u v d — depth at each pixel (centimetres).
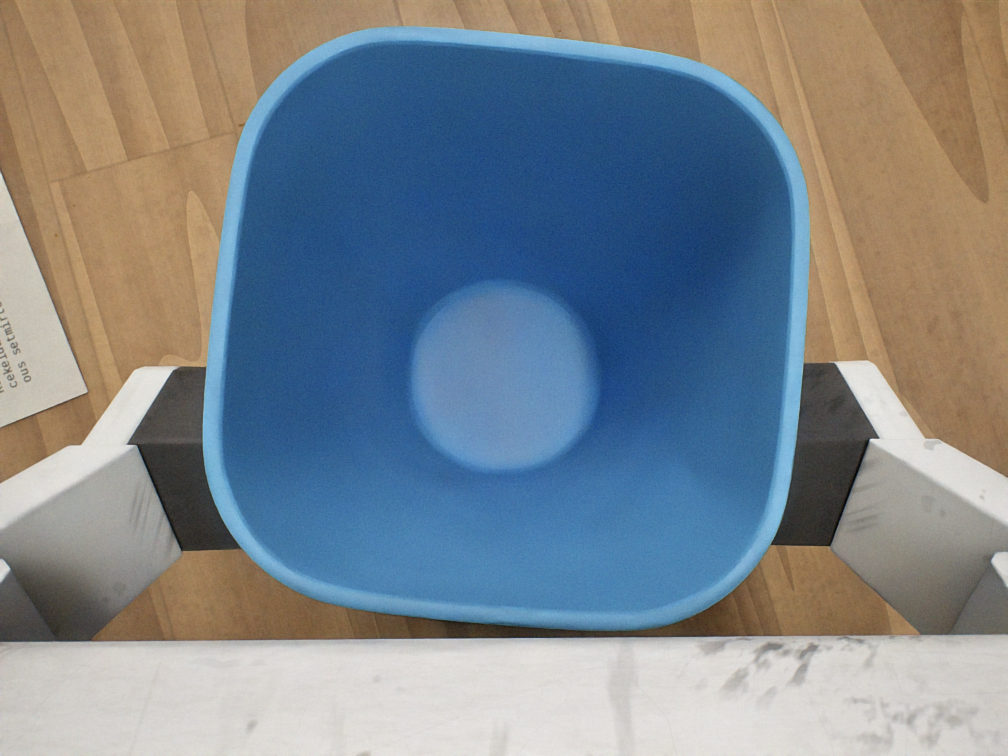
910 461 7.8
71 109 17.9
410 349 17.4
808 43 18.6
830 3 18.7
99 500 7.9
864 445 8.2
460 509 12.8
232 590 17.5
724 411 9.7
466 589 8.4
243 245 8.1
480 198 12.5
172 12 18.1
